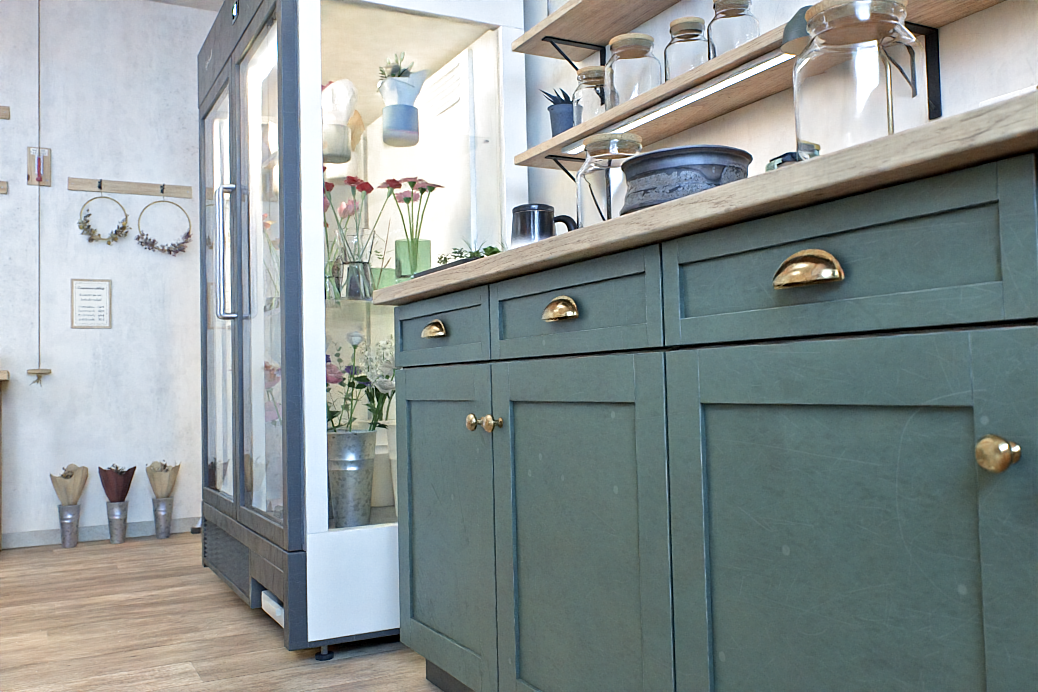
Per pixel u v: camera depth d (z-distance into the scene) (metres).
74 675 2.282
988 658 0.837
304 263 2.334
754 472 1.119
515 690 1.652
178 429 4.576
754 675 1.119
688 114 1.980
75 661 2.401
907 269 0.924
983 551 0.841
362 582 2.361
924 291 0.897
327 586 2.318
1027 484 0.804
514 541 1.664
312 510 2.311
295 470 2.299
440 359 1.953
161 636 2.625
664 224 1.189
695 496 1.205
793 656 1.062
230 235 2.932
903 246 0.928
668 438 1.256
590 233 1.346
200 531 4.507
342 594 2.335
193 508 4.589
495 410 1.722
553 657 1.548
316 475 2.320
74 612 2.940
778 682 1.083
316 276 2.347
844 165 0.927
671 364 1.250
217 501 3.136
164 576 3.477
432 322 1.964
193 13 4.715
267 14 2.490
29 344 4.290
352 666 2.298
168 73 4.642
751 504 1.123
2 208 4.267
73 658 2.429
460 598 1.882
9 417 4.236
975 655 0.857
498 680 1.718
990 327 0.857
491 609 1.738
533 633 1.609
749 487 1.126
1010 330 0.818
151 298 4.549
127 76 4.551
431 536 2.018
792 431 1.063
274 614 2.441
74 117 4.430
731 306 1.155
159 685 2.187
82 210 4.370
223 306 2.830
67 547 4.179
